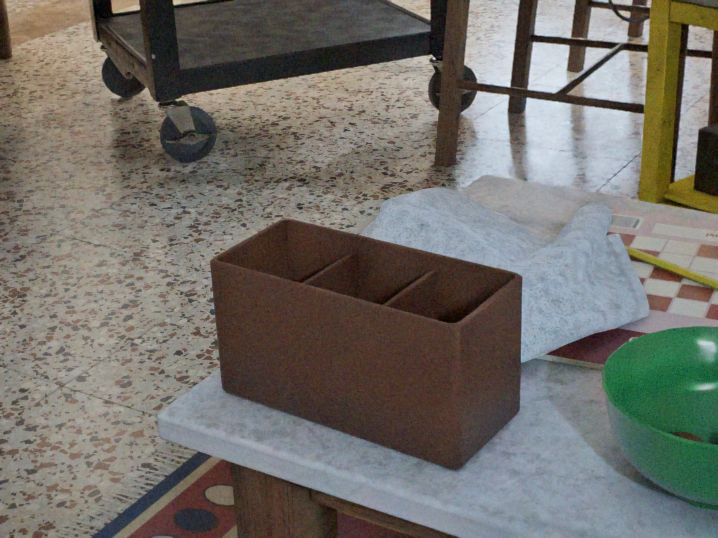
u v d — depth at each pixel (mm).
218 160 2590
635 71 3054
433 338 730
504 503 731
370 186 2425
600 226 975
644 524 708
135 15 2948
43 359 1843
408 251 821
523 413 819
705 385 783
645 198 1954
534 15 2704
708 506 716
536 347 860
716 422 774
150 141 2715
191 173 2526
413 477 758
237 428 815
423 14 3651
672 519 711
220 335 836
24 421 1687
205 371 1793
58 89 3099
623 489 739
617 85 2956
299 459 782
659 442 676
